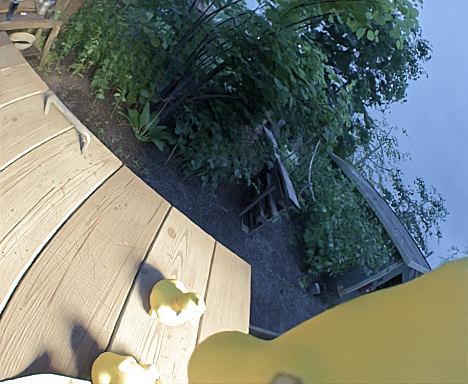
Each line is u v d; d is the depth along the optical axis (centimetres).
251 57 141.9
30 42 73.0
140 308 22.9
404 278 312.3
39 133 21.5
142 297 24.4
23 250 13.4
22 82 19.0
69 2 91.8
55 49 127.1
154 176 180.0
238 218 262.4
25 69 19.7
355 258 323.1
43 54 92.4
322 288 310.5
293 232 395.9
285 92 137.6
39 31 74.6
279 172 273.9
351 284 337.0
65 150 25.5
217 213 231.1
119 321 19.4
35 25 53.9
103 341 15.7
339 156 736.0
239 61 134.5
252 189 300.6
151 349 19.7
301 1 104.2
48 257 16.2
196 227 43.7
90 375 11.0
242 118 222.2
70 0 89.6
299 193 287.2
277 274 258.2
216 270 40.5
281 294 234.7
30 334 8.6
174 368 19.7
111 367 11.1
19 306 9.4
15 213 14.2
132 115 176.5
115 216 28.7
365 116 647.6
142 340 19.8
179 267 33.5
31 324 9.5
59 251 18.0
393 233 306.4
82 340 13.6
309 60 172.1
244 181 291.2
